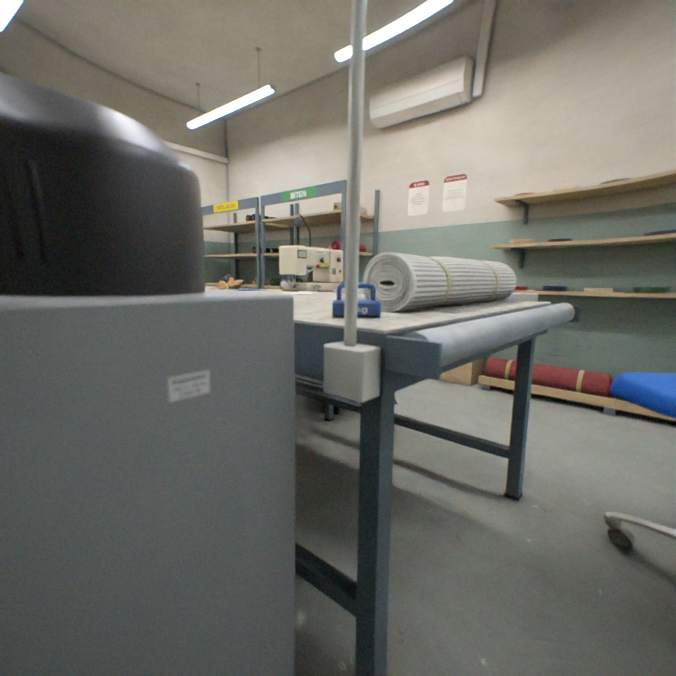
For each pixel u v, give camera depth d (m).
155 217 0.539
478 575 1.202
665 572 1.311
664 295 2.409
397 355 0.661
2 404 0.391
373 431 0.764
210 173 5.360
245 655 0.675
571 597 1.156
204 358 0.548
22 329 0.394
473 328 0.778
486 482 1.741
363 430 0.781
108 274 0.504
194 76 4.316
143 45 3.870
